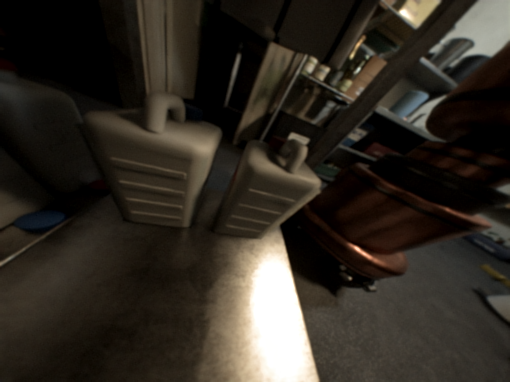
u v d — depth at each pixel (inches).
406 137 59.93
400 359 16.77
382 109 41.55
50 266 7.42
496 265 54.28
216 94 163.38
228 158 52.10
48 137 9.50
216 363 6.62
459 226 12.13
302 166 9.39
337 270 19.86
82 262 7.98
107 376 5.46
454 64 48.70
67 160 11.15
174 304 7.82
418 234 13.85
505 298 30.07
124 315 6.88
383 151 57.74
